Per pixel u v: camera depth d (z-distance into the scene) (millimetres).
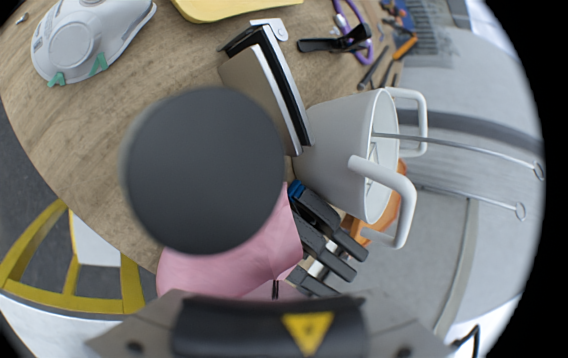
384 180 116
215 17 116
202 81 155
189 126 52
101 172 118
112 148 121
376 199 249
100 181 119
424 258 1649
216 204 63
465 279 909
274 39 121
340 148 168
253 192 71
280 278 151
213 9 134
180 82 143
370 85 391
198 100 52
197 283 156
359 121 150
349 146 158
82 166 107
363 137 144
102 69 95
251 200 72
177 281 144
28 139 66
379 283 1867
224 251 68
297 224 195
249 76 136
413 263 1726
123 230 136
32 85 55
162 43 122
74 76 80
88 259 500
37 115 69
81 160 105
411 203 104
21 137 60
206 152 57
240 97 60
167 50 127
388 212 1203
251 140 66
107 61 95
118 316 154
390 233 2285
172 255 145
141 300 206
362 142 145
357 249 229
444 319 801
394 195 1255
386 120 230
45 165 83
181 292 85
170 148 50
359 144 148
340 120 172
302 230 194
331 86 276
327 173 190
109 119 114
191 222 58
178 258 146
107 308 158
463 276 964
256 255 183
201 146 56
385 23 530
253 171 70
